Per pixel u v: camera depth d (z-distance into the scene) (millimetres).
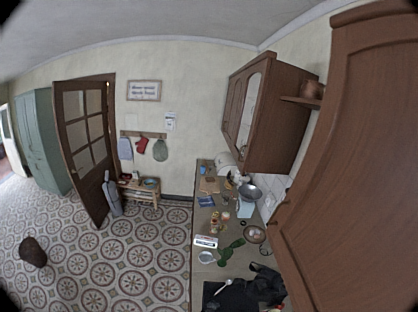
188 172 2237
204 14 811
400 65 66
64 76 1259
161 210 2153
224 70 1595
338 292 122
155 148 1949
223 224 1033
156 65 1485
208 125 1919
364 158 170
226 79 1651
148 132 1873
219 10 732
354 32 127
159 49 1387
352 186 190
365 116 165
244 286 596
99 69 1367
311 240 259
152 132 1883
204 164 1897
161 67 1506
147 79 1555
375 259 93
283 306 423
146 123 1826
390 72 91
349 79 193
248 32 1076
